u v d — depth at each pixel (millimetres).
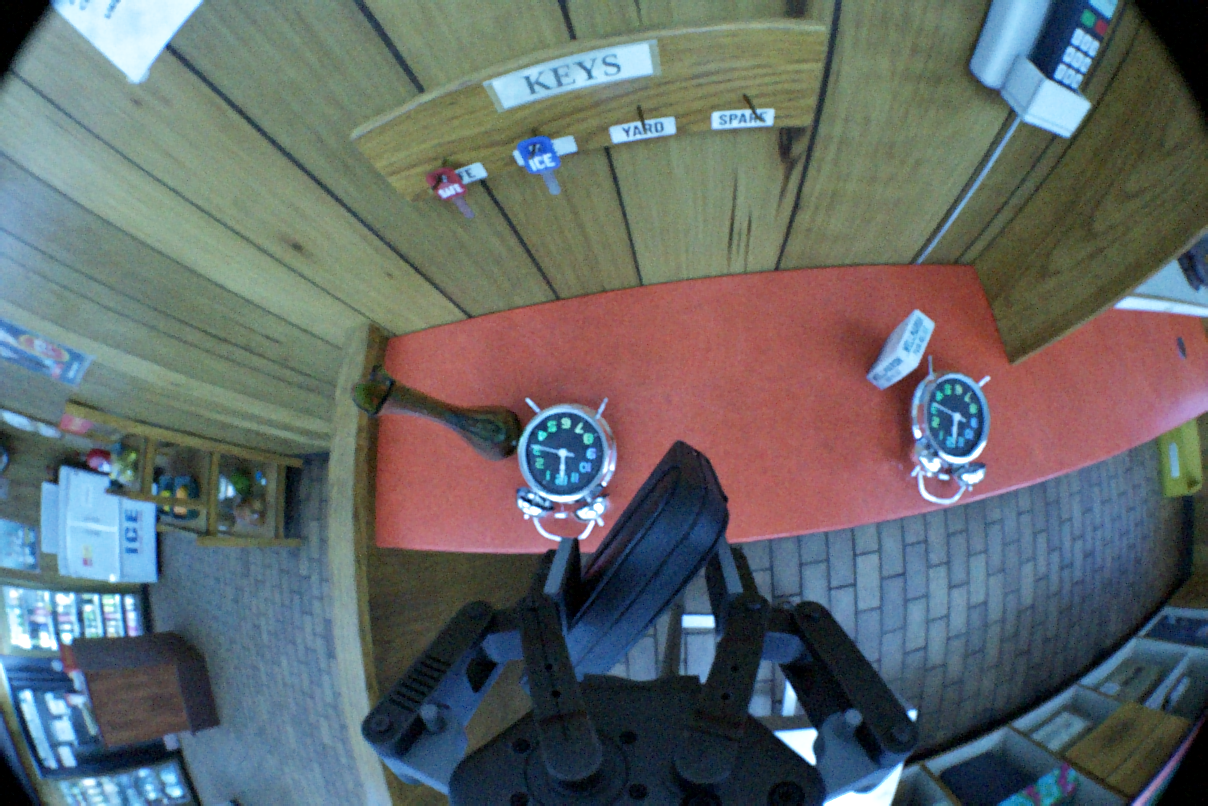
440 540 493
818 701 81
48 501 1054
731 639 91
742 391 446
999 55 98
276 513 1550
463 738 79
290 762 1378
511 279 480
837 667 78
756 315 462
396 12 145
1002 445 340
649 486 162
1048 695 641
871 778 52
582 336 511
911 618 987
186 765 1619
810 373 431
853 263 445
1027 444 327
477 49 188
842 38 161
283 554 1669
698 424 450
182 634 1859
